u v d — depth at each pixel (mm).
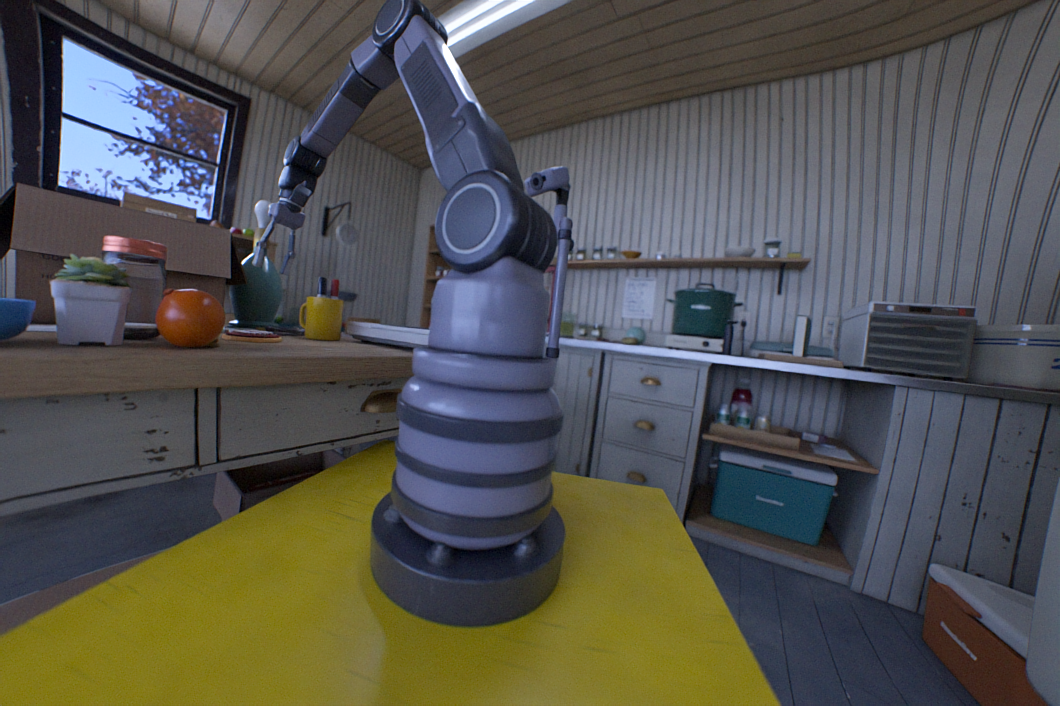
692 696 199
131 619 202
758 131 1797
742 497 1490
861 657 836
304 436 491
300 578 278
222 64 1972
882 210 1464
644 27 1552
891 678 780
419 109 354
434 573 253
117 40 1591
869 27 1306
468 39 1556
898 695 740
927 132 1350
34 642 181
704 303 1593
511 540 283
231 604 234
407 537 296
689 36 1554
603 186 2387
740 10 1349
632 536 406
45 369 240
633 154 2254
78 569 861
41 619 193
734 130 1875
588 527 421
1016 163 1210
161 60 1745
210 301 393
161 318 358
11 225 489
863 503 1172
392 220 3389
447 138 321
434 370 281
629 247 2282
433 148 333
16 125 1390
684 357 1511
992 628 724
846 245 1567
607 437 1757
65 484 279
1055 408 860
